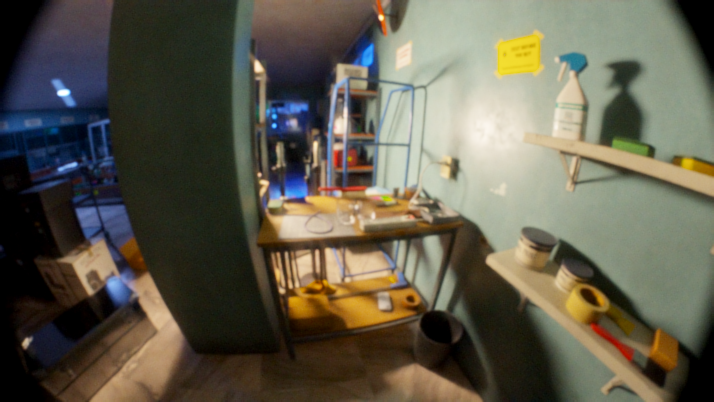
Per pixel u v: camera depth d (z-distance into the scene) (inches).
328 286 53.50
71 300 30.62
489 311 33.72
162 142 23.37
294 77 209.37
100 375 19.61
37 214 21.46
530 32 20.84
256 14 70.25
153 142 22.88
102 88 101.04
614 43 10.68
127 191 23.43
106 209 104.08
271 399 31.81
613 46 10.92
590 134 16.67
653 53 7.14
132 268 58.68
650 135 9.76
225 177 27.93
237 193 29.19
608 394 10.26
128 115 20.14
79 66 52.85
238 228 30.96
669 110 7.33
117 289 33.93
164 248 28.20
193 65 21.31
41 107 69.68
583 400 12.95
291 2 64.46
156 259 28.26
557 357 19.02
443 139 46.24
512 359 26.75
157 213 26.19
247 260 33.15
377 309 48.95
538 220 25.16
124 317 29.89
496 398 27.75
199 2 18.02
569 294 16.38
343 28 92.65
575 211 19.57
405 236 36.89
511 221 30.03
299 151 286.48
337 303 50.35
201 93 23.06
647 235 10.67
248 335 38.92
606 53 12.02
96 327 22.46
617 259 13.86
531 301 25.36
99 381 18.81
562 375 17.34
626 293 12.16
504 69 27.34
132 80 18.67
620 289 12.96
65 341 15.76
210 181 27.44
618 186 13.99
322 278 59.72
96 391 17.13
